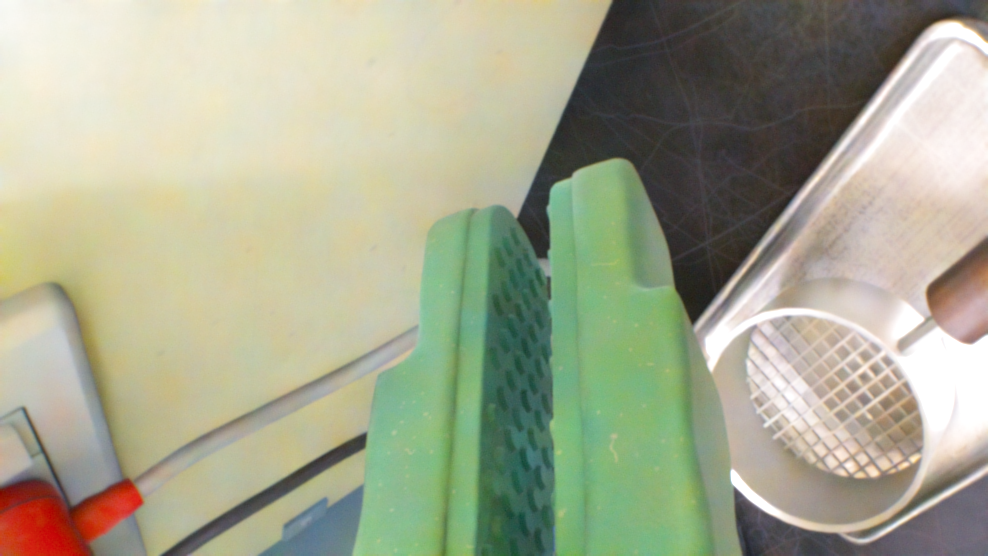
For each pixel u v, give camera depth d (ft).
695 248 0.930
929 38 0.583
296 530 1.525
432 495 0.275
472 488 0.272
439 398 0.297
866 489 0.831
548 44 0.821
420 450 0.287
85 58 0.458
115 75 0.485
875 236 0.746
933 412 0.701
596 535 0.239
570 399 0.276
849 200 0.747
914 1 0.617
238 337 0.858
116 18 0.452
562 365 0.286
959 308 0.604
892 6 0.632
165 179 0.594
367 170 0.783
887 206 0.721
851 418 0.831
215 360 0.860
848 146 0.687
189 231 0.663
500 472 0.292
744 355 0.875
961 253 0.690
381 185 0.823
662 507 0.236
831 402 0.884
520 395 0.331
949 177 0.663
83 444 0.737
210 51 0.526
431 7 0.650
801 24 0.699
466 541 0.261
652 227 0.340
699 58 0.795
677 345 0.268
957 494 0.828
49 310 0.574
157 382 0.809
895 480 0.807
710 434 0.277
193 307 0.754
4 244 0.524
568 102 0.953
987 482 0.793
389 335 1.146
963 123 0.631
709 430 0.276
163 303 0.715
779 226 0.778
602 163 0.341
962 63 0.607
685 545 0.226
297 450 1.240
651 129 0.887
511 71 0.816
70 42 0.442
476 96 0.810
